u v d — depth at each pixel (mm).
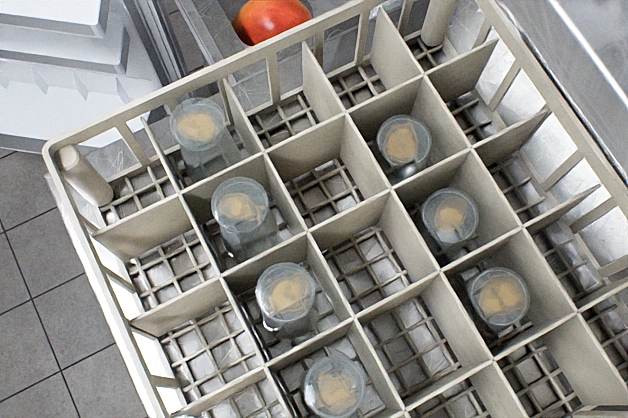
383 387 649
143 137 816
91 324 1608
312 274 766
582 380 683
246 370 722
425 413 710
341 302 642
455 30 864
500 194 658
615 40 279
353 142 704
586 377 670
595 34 280
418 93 732
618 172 806
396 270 760
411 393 717
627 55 277
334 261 763
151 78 1337
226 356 737
